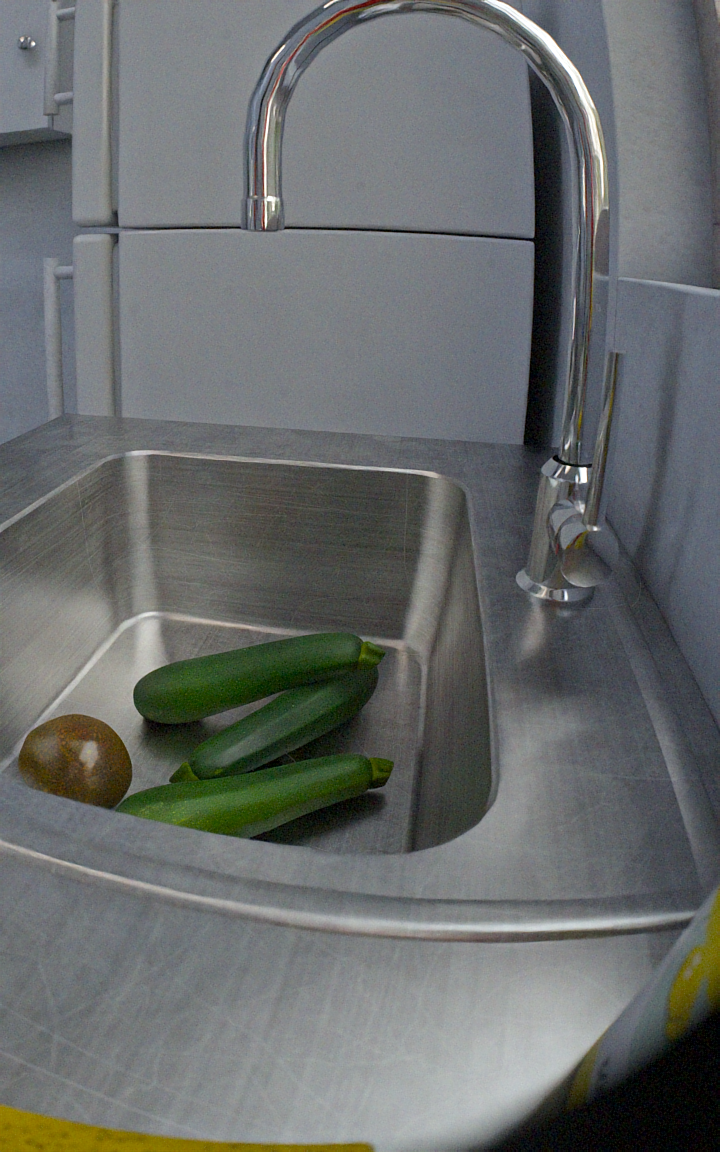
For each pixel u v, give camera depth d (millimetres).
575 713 274
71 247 1511
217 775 461
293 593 692
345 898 189
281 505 682
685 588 324
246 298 825
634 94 467
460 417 779
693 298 339
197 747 479
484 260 733
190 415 877
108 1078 123
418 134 723
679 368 365
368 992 151
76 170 852
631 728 254
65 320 1552
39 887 198
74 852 212
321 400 825
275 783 423
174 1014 148
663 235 488
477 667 352
